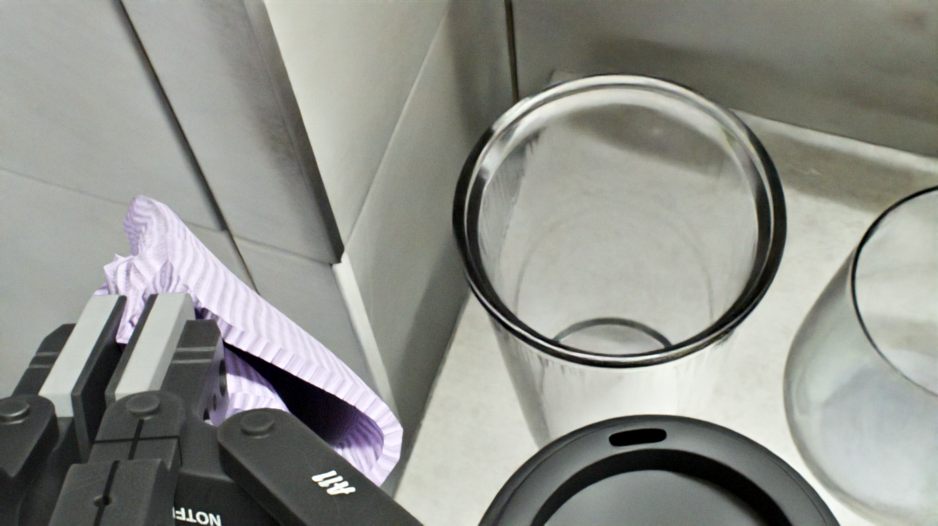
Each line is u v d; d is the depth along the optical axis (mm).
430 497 494
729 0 551
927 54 539
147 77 401
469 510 491
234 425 205
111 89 414
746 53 576
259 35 359
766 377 503
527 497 330
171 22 367
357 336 521
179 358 234
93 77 411
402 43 475
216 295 255
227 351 269
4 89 440
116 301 246
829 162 541
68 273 577
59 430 216
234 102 394
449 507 492
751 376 504
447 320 652
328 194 442
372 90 457
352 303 497
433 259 596
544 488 330
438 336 643
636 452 334
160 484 189
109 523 176
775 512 327
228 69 378
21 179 505
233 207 457
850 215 530
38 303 627
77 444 221
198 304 253
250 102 390
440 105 544
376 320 536
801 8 541
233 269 509
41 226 540
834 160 541
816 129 549
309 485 191
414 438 505
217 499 204
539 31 613
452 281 641
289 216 448
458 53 550
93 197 497
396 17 462
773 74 582
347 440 283
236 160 426
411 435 642
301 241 462
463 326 523
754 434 494
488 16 579
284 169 420
